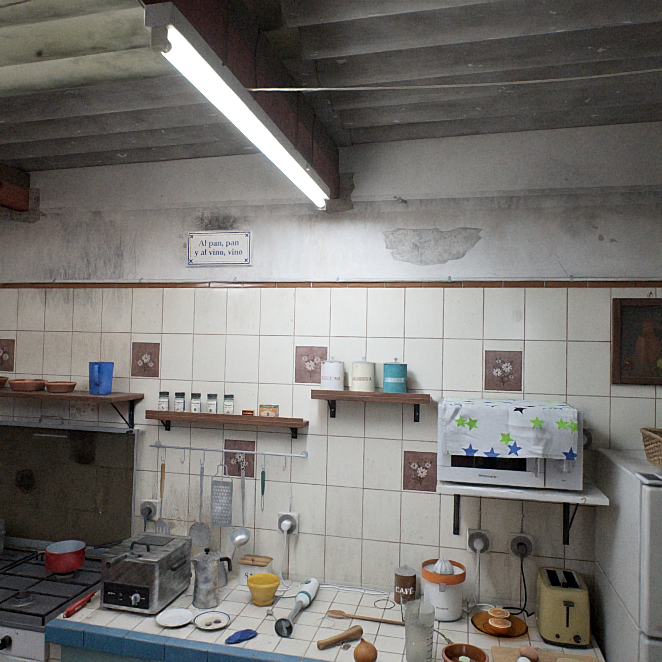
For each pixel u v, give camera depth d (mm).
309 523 2350
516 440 1800
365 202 2347
